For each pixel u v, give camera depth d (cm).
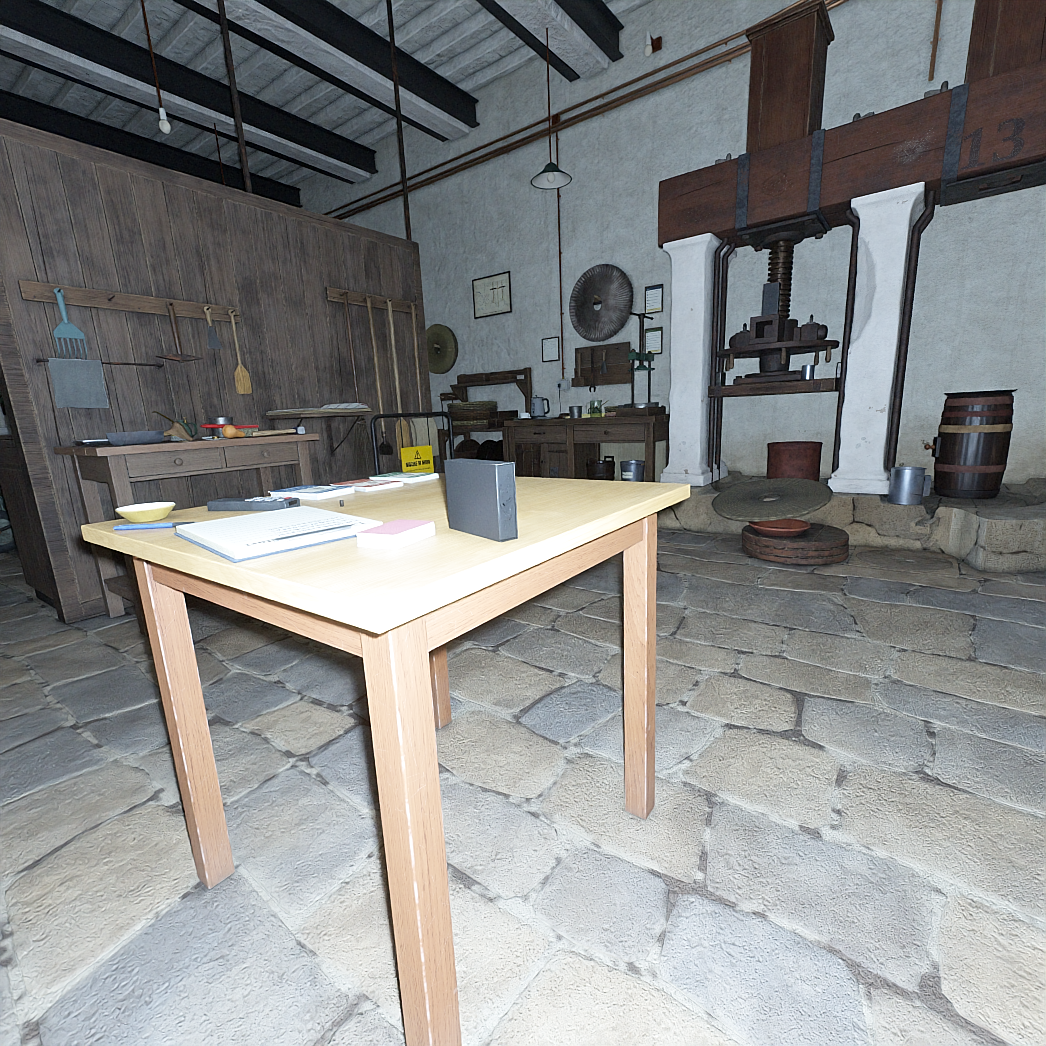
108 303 261.7
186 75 488.8
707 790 130.0
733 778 133.3
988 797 124.2
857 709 160.3
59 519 255.9
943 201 319.9
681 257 374.2
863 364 325.1
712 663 191.9
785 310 362.5
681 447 400.9
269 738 159.7
